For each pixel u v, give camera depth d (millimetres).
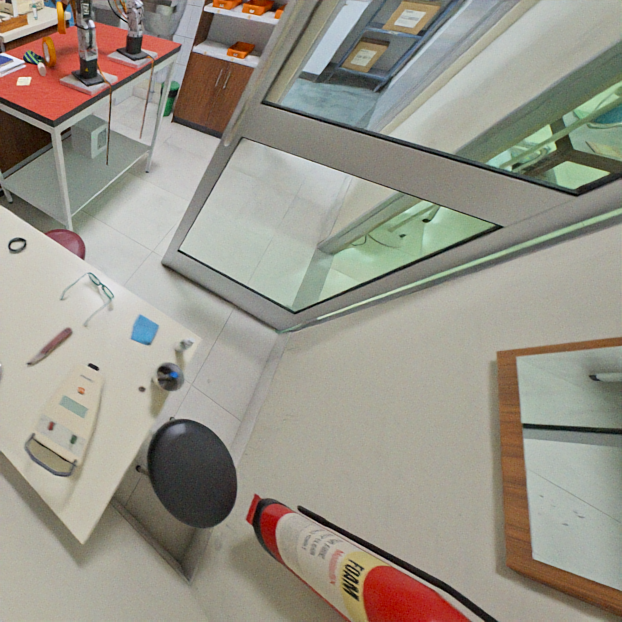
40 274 743
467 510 441
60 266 758
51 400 513
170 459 721
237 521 863
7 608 311
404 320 788
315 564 466
